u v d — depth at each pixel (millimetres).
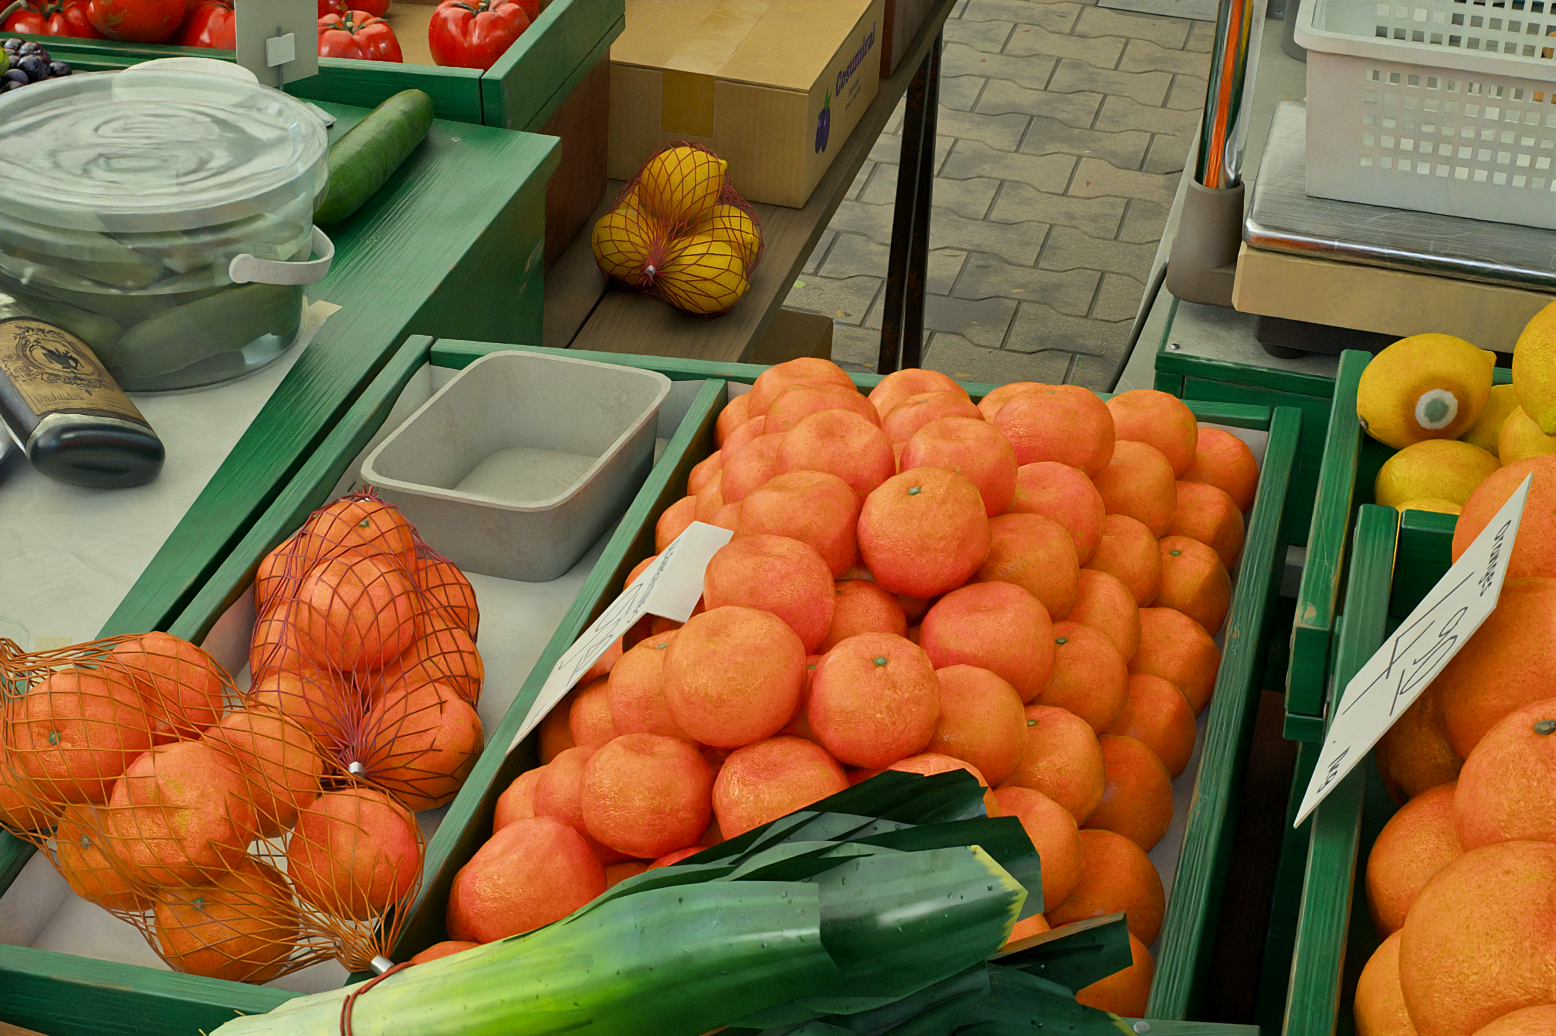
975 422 1465
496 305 2140
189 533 1669
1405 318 1724
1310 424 1783
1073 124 4742
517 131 2207
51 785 1302
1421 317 1721
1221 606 1571
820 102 2586
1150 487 1580
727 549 1356
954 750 1302
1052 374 3956
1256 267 1731
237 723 1328
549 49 2314
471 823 1389
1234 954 1594
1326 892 1051
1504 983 889
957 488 1389
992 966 1026
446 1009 981
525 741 1460
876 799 1005
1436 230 1734
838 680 1269
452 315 2040
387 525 1537
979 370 3955
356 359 1868
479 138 2191
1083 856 1342
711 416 1766
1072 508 1482
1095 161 4611
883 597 1397
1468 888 911
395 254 2007
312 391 1826
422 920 1333
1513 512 1082
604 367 1785
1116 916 1045
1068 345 4035
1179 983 1255
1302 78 2533
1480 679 1050
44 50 2245
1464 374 1509
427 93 2230
